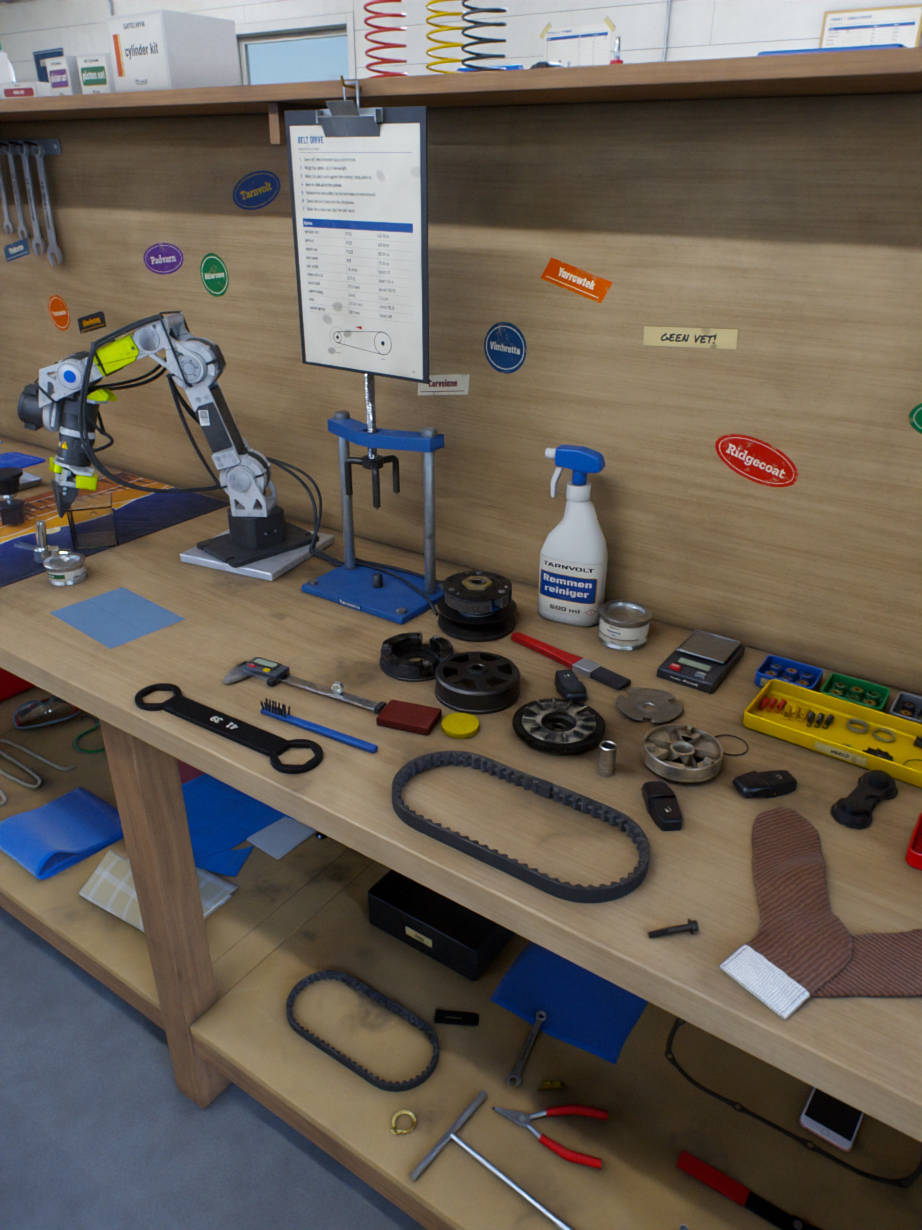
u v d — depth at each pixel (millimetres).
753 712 1133
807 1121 1353
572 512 1286
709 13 3202
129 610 1387
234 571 1515
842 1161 1305
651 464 1278
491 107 1216
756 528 1225
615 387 1266
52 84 1486
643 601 1371
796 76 823
